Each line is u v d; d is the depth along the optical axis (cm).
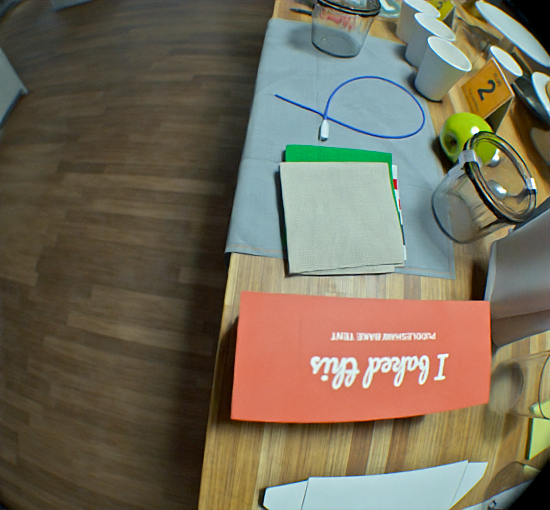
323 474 26.1
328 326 21.8
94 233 131.5
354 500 24.1
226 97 157.0
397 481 24.3
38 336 115.9
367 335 21.6
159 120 151.7
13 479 90.7
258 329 21.7
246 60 168.0
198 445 105.4
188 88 159.4
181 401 110.9
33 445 99.0
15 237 130.3
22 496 88.0
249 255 33.2
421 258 33.4
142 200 136.8
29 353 113.1
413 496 23.9
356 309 22.2
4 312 118.1
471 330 21.6
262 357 21.1
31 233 131.1
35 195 137.8
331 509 24.0
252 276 32.5
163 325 120.0
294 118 39.1
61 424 104.1
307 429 27.7
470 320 21.9
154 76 163.4
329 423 27.9
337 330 21.7
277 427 27.8
